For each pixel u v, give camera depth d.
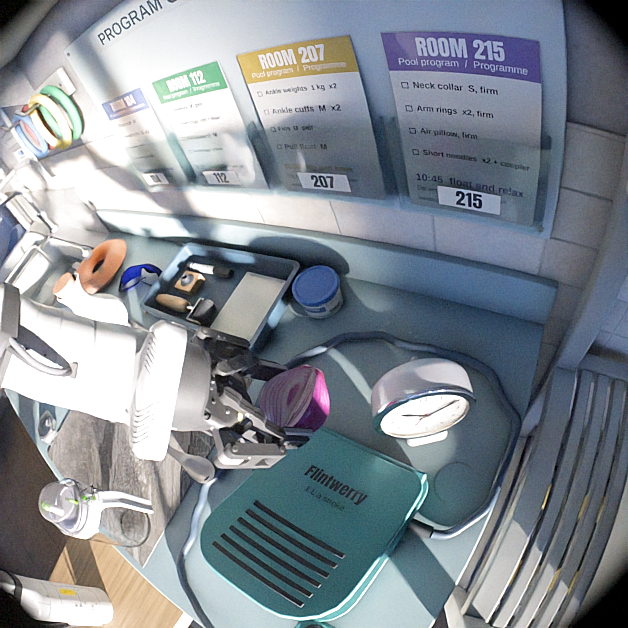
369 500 0.375
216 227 0.729
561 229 0.359
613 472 0.351
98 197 0.942
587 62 0.193
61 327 0.209
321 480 0.404
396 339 0.542
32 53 0.482
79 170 0.850
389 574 0.362
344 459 0.427
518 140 0.287
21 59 0.509
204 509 0.482
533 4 0.172
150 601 0.492
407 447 0.458
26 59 0.505
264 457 0.287
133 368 0.235
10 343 0.168
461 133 0.318
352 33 0.285
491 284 0.482
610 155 0.248
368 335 0.562
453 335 0.529
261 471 0.418
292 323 0.634
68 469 0.586
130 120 0.544
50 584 0.403
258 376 0.385
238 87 0.407
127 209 0.908
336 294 0.598
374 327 0.581
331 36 0.298
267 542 0.338
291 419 0.358
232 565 0.313
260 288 0.696
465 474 0.410
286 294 0.642
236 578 0.300
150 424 0.207
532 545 0.341
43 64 0.507
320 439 0.455
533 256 0.418
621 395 0.399
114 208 0.947
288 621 0.351
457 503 0.391
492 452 0.414
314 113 0.387
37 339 0.191
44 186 1.112
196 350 0.287
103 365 0.222
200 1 0.302
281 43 0.327
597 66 0.189
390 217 0.504
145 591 0.507
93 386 0.217
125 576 0.533
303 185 0.474
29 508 1.562
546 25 0.181
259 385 0.583
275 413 0.367
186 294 0.755
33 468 1.737
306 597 0.281
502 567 0.338
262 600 0.278
